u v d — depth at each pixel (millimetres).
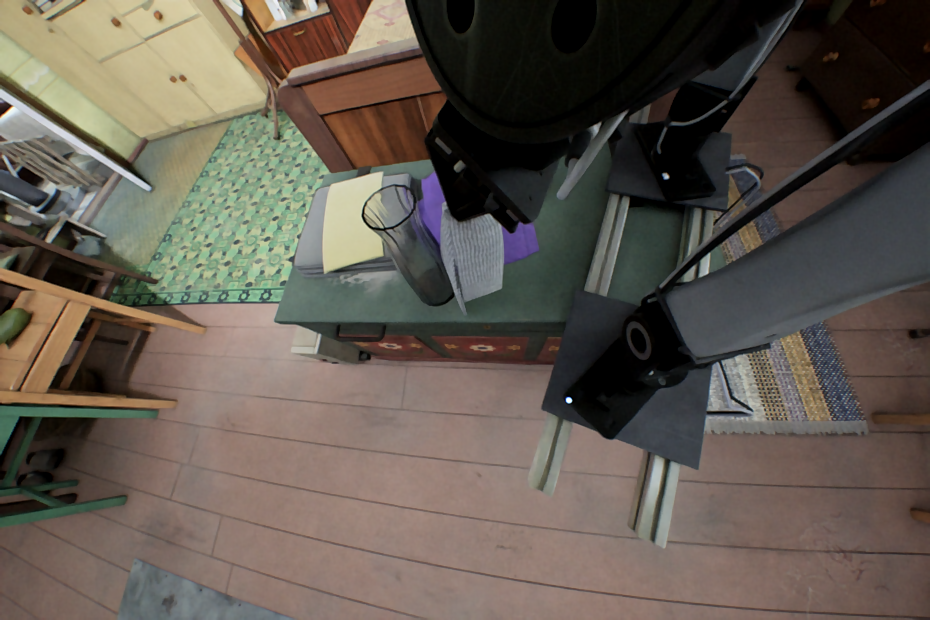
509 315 417
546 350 616
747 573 579
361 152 699
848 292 89
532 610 636
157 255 1506
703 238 369
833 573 542
